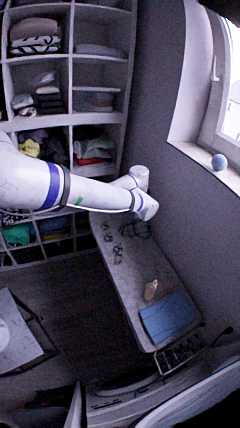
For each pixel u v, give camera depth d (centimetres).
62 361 108.8
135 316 68.3
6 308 69.6
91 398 56.6
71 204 40.9
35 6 37.9
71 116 89.2
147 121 89.8
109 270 86.7
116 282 81.4
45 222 147.5
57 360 109.1
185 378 40.5
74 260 187.9
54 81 99.6
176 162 76.2
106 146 110.7
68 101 83.9
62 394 78.1
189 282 78.4
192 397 20.3
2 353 52.6
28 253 165.9
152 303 72.8
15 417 25.6
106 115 94.7
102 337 127.4
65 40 65.4
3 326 61.6
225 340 49.3
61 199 35.2
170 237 91.1
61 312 143.6
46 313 141.6
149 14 48.5
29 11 43.0
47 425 25.6
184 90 60.9
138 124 99.2
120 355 112.6
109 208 52.0
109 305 150.9
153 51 63.6
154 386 47.7
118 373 101.2
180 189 77.4
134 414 24.2
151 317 65.4
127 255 93.7
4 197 27.3
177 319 63.4
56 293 157.8
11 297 74.3
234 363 21.5
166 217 92.1
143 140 98.6
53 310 144.4
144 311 67.9
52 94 80.8
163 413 17.4
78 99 114.1
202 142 80.2
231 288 51.7
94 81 107.2
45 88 79.2
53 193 33.5
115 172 127.2
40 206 34.1
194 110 69.7
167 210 90.3
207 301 65.2
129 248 97.4
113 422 21.8
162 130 80.0
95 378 96.8
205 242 66.2
